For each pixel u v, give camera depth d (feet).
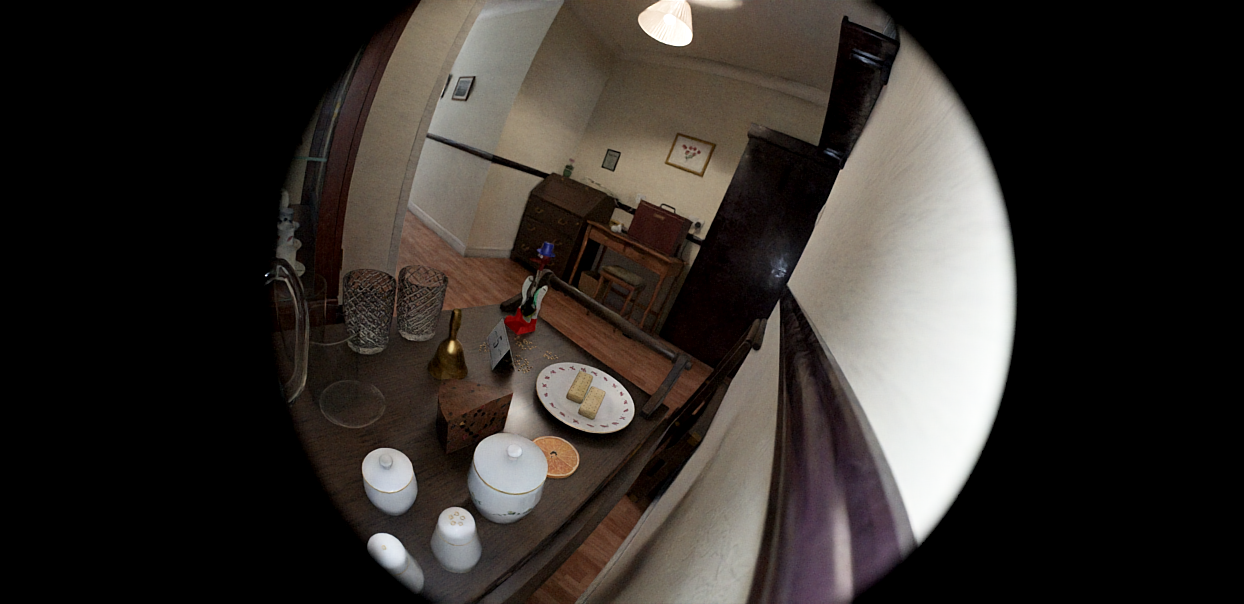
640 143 9.294
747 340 3.029
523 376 1.481
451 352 1.195
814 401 0.440
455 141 8.640
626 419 1.441
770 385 1.200
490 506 0.683
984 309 0.175
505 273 8.863
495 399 0.989
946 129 0.359
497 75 7.661
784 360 0.870
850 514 0.188
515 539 0.720
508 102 7.445
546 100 8.196
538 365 1.624
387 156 3.383
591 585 2.049
